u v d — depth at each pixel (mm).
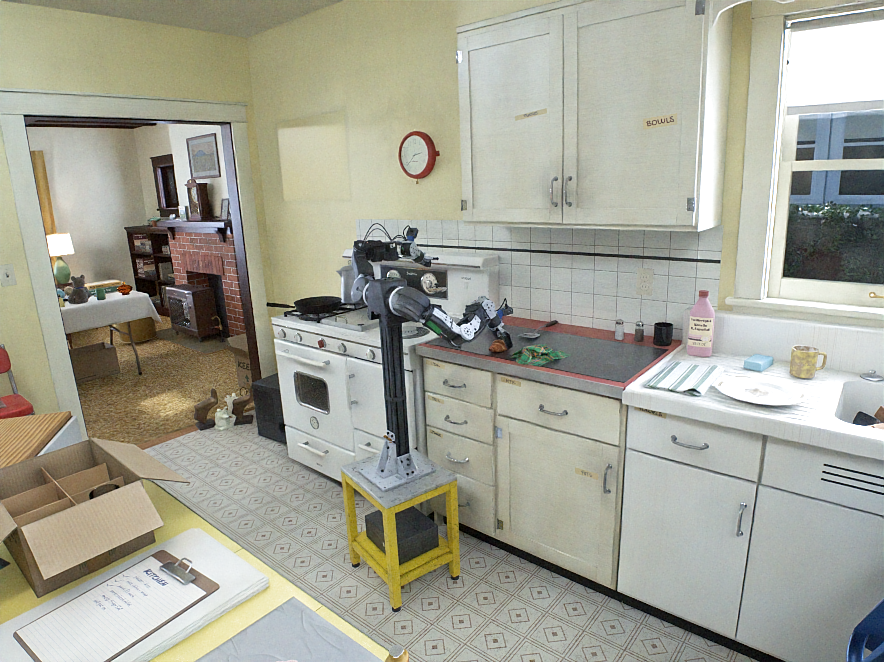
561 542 2100
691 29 1697
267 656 971
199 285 6617
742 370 1882
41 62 2806
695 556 1749
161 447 3533
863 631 1095
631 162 1922
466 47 2236
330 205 3483
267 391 3469
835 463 1435
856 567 1447
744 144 1950
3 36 2661
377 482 2091
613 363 1996
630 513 1871
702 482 1684
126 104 3142
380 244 2271
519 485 2174
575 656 1841
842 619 1496
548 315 2628
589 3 1901
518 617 2028
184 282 6548
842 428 1424
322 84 3293
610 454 1873
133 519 1195
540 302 2641
